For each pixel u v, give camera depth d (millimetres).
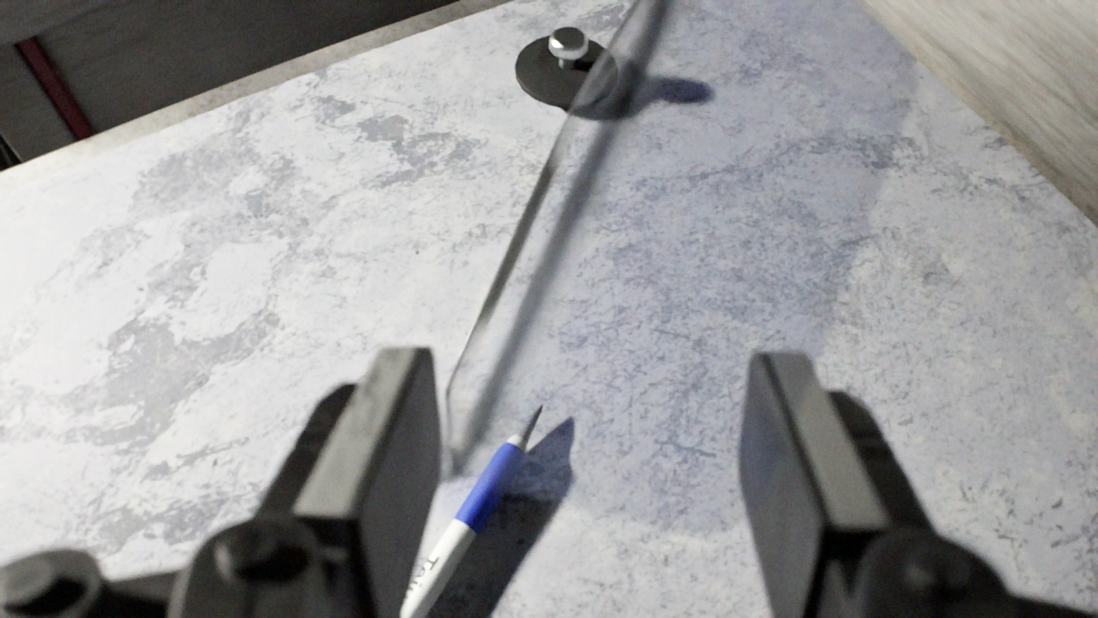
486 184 349
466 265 326
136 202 337
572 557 266
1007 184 364
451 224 337
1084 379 309
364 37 402
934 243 343
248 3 550
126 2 494
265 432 285
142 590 67
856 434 88
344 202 341
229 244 327
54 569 61
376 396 91
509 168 354
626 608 257
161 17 518
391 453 83
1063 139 363
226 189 343
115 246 325
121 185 342
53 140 526
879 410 299
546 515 273
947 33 398
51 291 312
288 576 63
